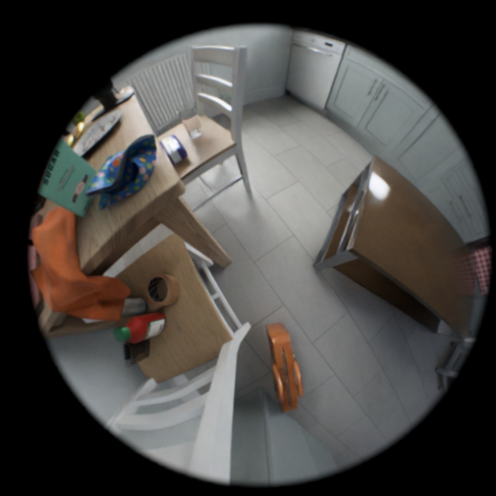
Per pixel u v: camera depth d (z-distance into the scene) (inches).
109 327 18.84
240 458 11.56
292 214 39.69
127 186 7.40
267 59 33.32
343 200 40.84
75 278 6.45
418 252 20.20
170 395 10.45
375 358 31.96
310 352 32.73
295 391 20.99
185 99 34.53
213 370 11.76
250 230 38.54
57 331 8.29
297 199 40.68
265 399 24.84
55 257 5.86
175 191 8.35
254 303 35.03
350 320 34.36
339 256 24.38
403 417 25.55
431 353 31.06
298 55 30.97
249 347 32.86
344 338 33.40
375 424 26.22
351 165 44.49
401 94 19.66
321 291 35.83
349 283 36.30
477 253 20.12
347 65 24.04
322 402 29.50
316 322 34.29
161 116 34.97
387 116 28.83
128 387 15.88
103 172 6.05
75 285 6.66
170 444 12.61
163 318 16.24
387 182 22.96
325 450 20.48
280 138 45.91
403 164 35.29
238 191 40.81
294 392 20.92
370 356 32.15
